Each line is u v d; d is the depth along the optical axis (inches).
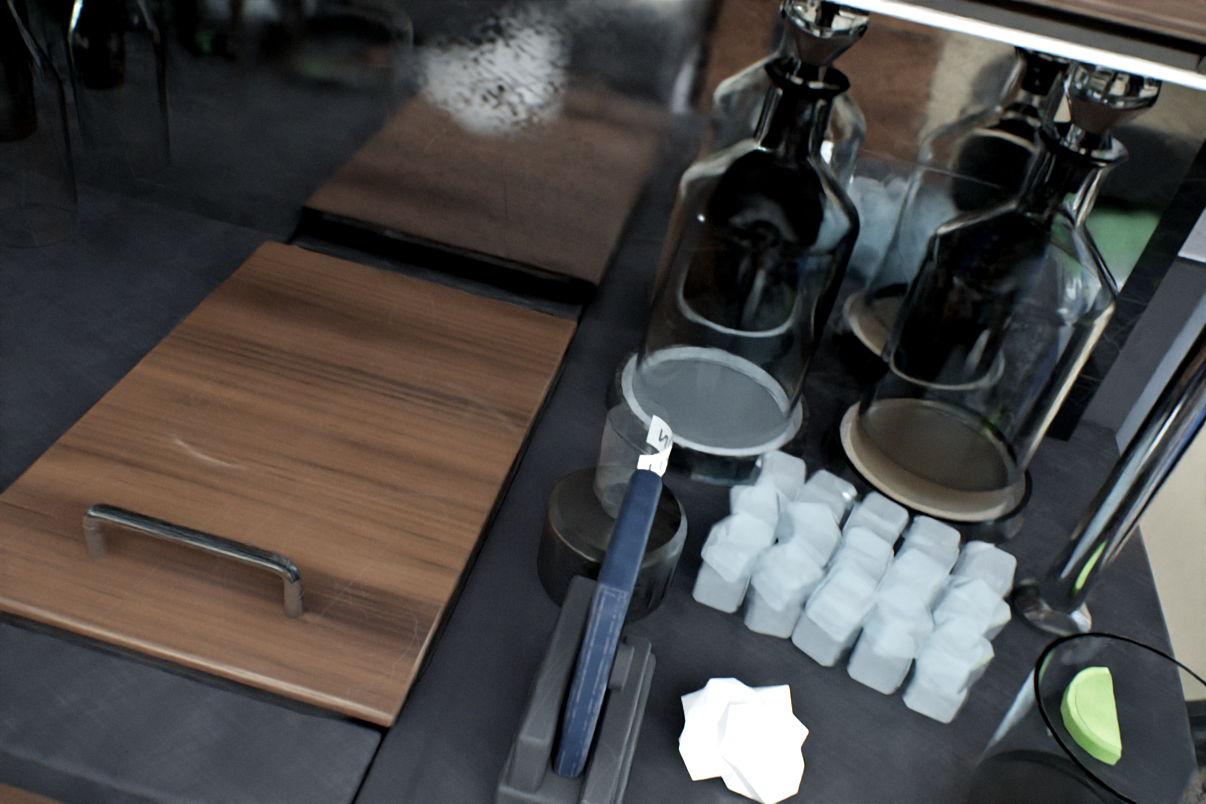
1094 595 21.89
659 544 18.50
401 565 18.79
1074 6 13.73
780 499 22.65
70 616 16.85
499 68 23.45
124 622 16.93
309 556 18.61
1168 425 17.84
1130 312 23.65
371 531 19.31
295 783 15.82
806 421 23.92
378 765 16.28
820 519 22.35
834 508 22.71
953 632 20.42
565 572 18.71
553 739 15.37
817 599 20.52
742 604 20.10
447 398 22.66
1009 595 21.48
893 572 21.45
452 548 19.31
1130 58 14.17
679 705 18.04
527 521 20.90
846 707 18.59
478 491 20.58
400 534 19.37
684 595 20.04
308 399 21.90
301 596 17.30
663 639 19.12
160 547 18.23
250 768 15.89
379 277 25.89
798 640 19.62
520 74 23.43
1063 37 14.17
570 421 23.56
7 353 22.30
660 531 18.76
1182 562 29.30
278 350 23.01
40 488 18.84
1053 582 20.55
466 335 24.58
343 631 17.48
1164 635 21.30
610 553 13.57
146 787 15.42
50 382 21.81
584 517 18.72
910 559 21.84
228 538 17.07
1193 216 22.09
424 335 24.31
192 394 21.44
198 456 20.10
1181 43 14.18
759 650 19.28
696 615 19.69
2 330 22.85
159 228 26.96
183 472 19.71
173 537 16.97
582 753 15.33
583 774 15.91
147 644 16.72
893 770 17.72
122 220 26.98
